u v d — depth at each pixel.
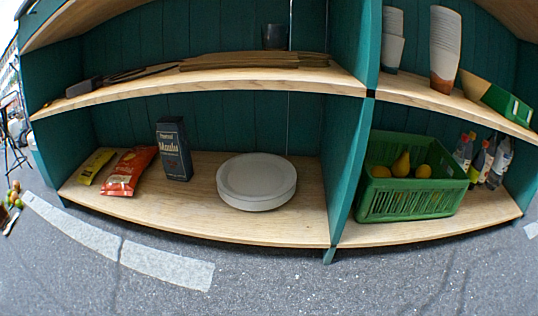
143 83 0.357
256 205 0.565
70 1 0.196
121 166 0.660
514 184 0.529
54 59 0.439
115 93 0.334
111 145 0.879
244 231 0.533
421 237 0.484
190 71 0.406
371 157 0.808
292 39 0.612
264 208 0.575
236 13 0.572
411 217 0.523
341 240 0.507
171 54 0.650
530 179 0.405
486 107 0.414
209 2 0.549
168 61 0.612
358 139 0.353
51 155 0.532
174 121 0.585
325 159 0.682
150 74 0.432
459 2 0.393
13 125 1.022
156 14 0.561
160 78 0.376
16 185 0.570
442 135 0.717
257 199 0.561
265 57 0.388
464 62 0.531
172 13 0.564
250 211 0.592
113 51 0.627
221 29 0.604
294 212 0.591
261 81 0.317
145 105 0.760
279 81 0.315
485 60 0.488
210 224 0.546
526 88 0.385
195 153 0.836
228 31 0.607
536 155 0.365
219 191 0.609
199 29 0.603
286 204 0.617
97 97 0.338
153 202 0.598
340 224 0.461
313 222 0.560
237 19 0.584
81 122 0.726
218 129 0.799
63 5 0.195
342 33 0.427
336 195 0.492
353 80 0.338
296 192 0.660
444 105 0.296
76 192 0.586
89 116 0.782
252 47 0.635
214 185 0.679
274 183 0.634
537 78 0.285
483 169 0.598
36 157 0.601
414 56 0.578
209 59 0.408
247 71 0.367
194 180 0.697
